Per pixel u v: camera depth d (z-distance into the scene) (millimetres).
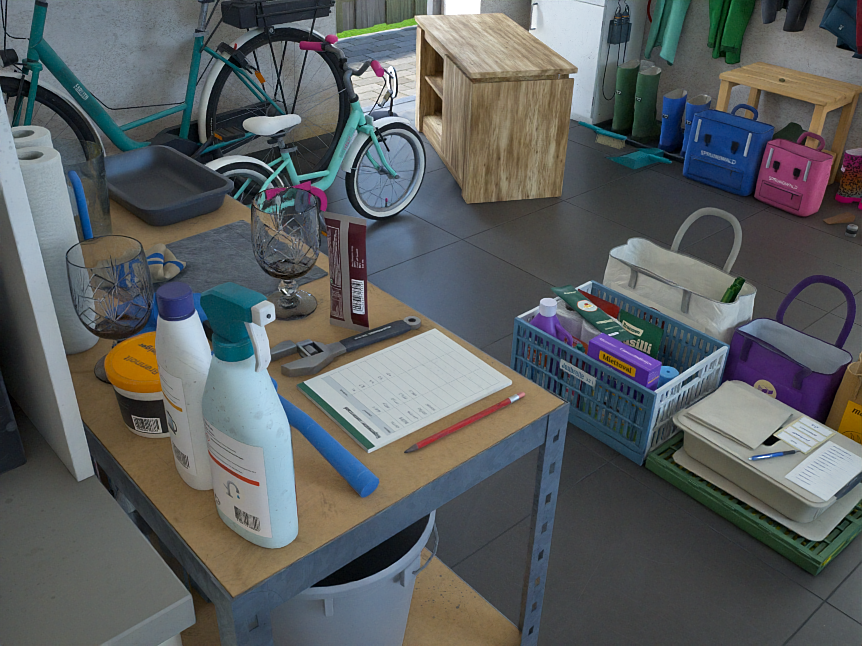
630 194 3805
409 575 1032
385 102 4543
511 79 3446
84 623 726
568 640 1797
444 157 4040
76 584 761
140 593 754
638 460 2264
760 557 2006
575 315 2455
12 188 706
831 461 2053
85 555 789
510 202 3700
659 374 2204
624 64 4314
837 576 1963
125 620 729
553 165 3675
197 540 808
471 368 1050
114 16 3274
